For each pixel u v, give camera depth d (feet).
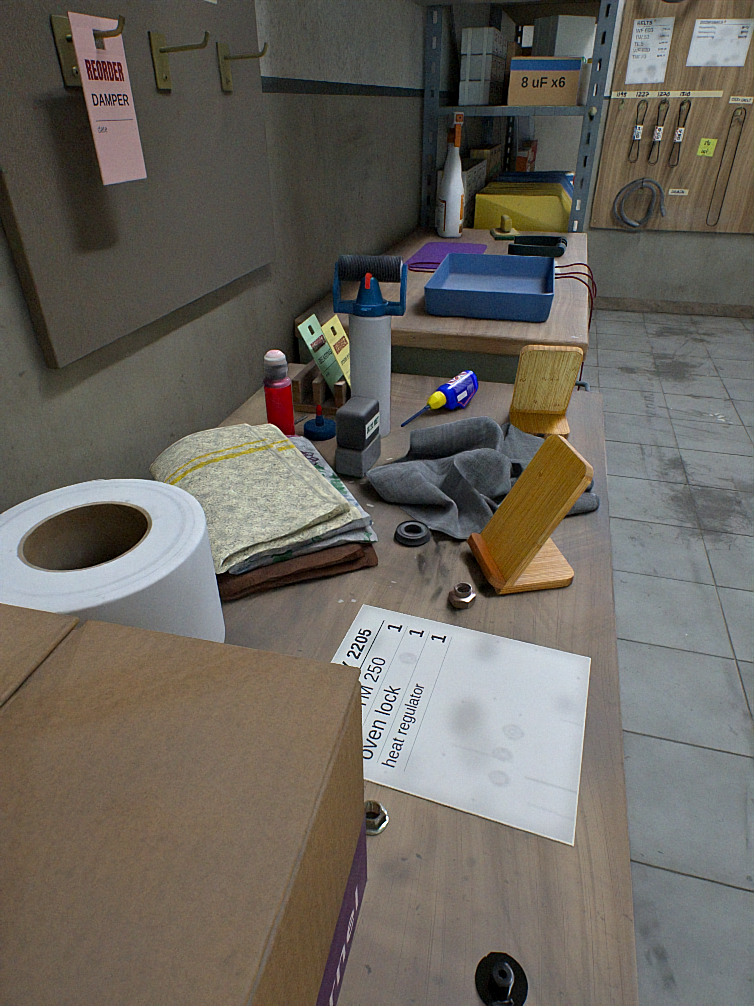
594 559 1.859
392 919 1.041
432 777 1.256
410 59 4.844
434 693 1.435
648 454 8.387
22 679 0.804
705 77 11.657
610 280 13.932
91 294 1.805
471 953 0.999
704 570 6.305
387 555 1.880
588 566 1.831
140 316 2.033
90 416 1.949
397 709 1.398
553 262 3.714
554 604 1.693
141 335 2.136
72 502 1.485
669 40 11.521
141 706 0.762
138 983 0.522
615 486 7.692
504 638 1.581
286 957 0.621
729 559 6.453
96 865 0.603
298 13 2.922
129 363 2.095
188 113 2.129
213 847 0.617
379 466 2.190
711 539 6.750
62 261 1.683
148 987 0.519
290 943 0.630
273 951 0.573
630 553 6.549
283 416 2.433
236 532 1.710
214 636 1.489
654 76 11.845
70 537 1.487
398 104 4.702
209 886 0.586
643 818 4.125
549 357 2.366
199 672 0.807
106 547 1.546
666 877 3.810
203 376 2.561
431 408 2.685
